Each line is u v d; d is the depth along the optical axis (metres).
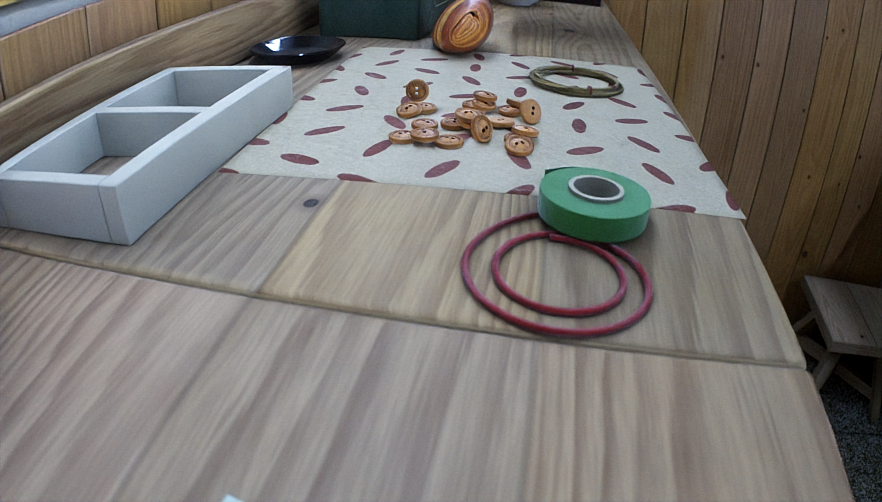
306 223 0.267
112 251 0.243
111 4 0.370
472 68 0.522
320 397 0.174
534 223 0.271
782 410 0.166
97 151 0.336
